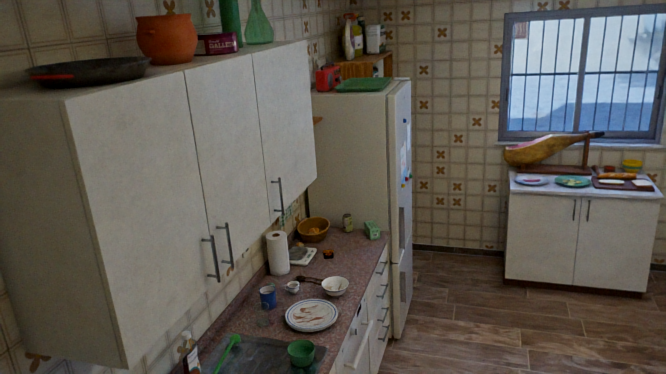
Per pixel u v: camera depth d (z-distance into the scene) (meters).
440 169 4.548
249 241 1.913
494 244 4.635
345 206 3.337
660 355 3.319
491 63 4.118
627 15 3.791
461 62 4.185
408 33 4.233
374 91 3.121
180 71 1.448
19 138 1.136
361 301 2.662
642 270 3.766
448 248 4.776
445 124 4.398
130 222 1.273
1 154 1.169
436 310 3.934
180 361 2.098
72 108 1.083
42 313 1.320
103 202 1.181
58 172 1.135
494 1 3.959
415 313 3.914
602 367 3.245
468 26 4.076
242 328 2.368
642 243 3.701
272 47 2.080
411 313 3.917
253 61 1.880
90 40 1.569
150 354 1.918
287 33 3.038
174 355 2.067
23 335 1.375
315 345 2.209
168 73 1.414
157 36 1.563
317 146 3.251
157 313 1.394
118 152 1.221
